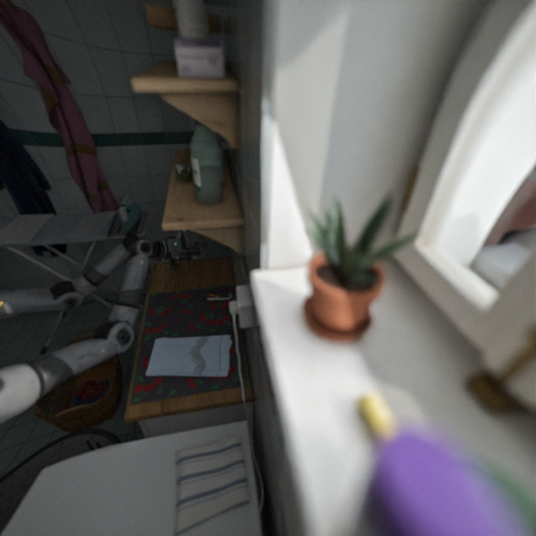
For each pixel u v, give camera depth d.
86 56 1.660
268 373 0.584
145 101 1.811
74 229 1.732
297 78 0.371
